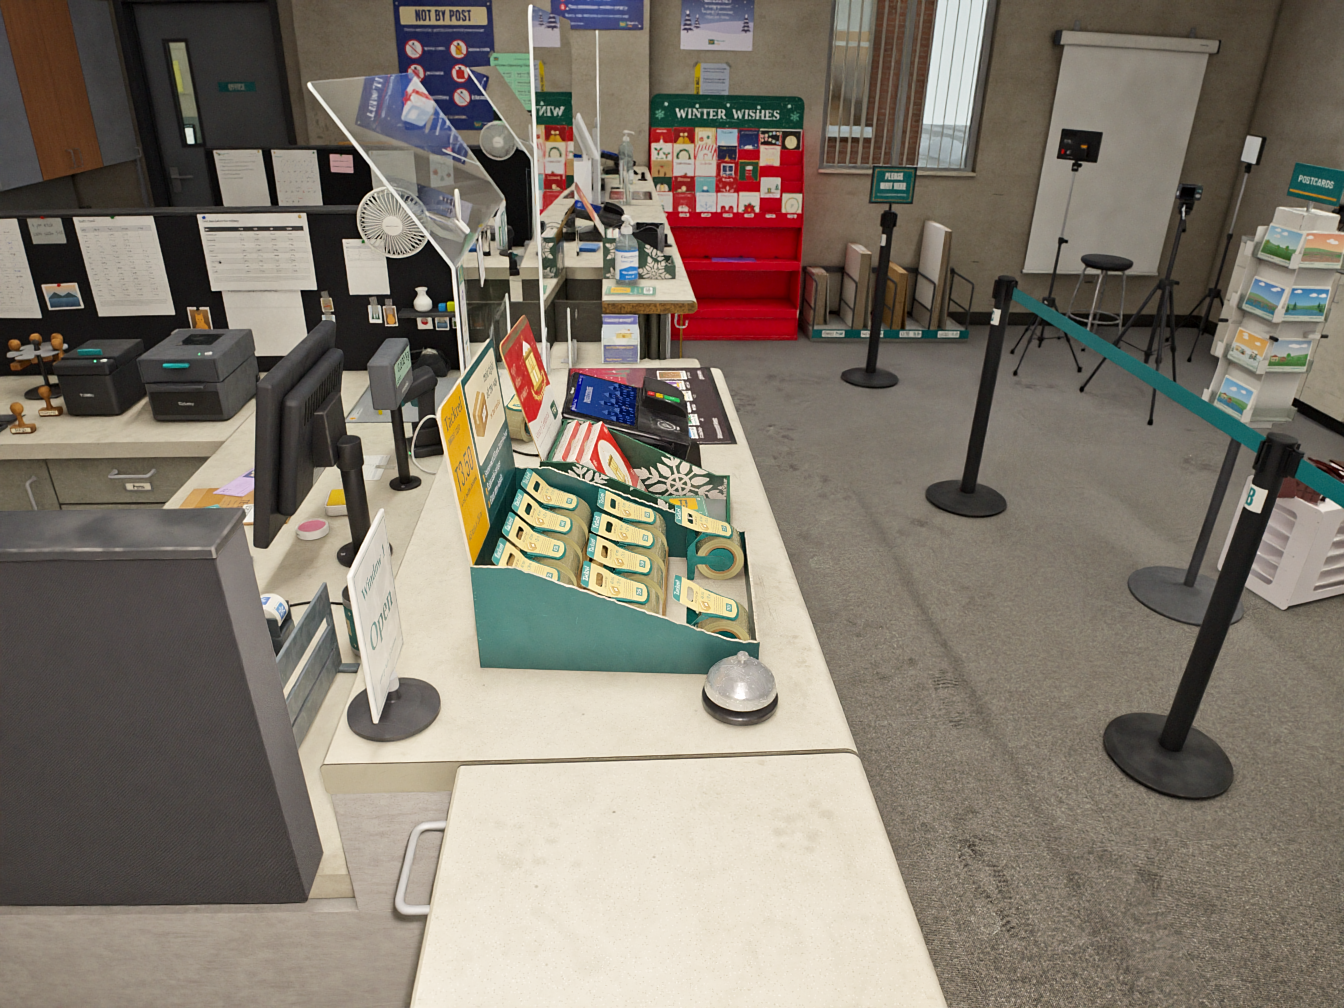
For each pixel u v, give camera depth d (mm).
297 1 5050
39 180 4453
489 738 917
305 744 1159
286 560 1577
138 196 5607
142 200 5620
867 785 874
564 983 673
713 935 714
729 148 5589
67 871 896
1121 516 3736
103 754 827
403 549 1621
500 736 920
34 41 4377
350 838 925
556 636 998
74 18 4721
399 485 1844
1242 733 2514
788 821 824
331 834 1025
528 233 4110
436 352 2472
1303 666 2804
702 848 794
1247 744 2472
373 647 861
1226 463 2919
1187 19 5533
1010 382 5276
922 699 2642
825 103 5706
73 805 854
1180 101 5695
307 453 1422
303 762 1129
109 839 878
